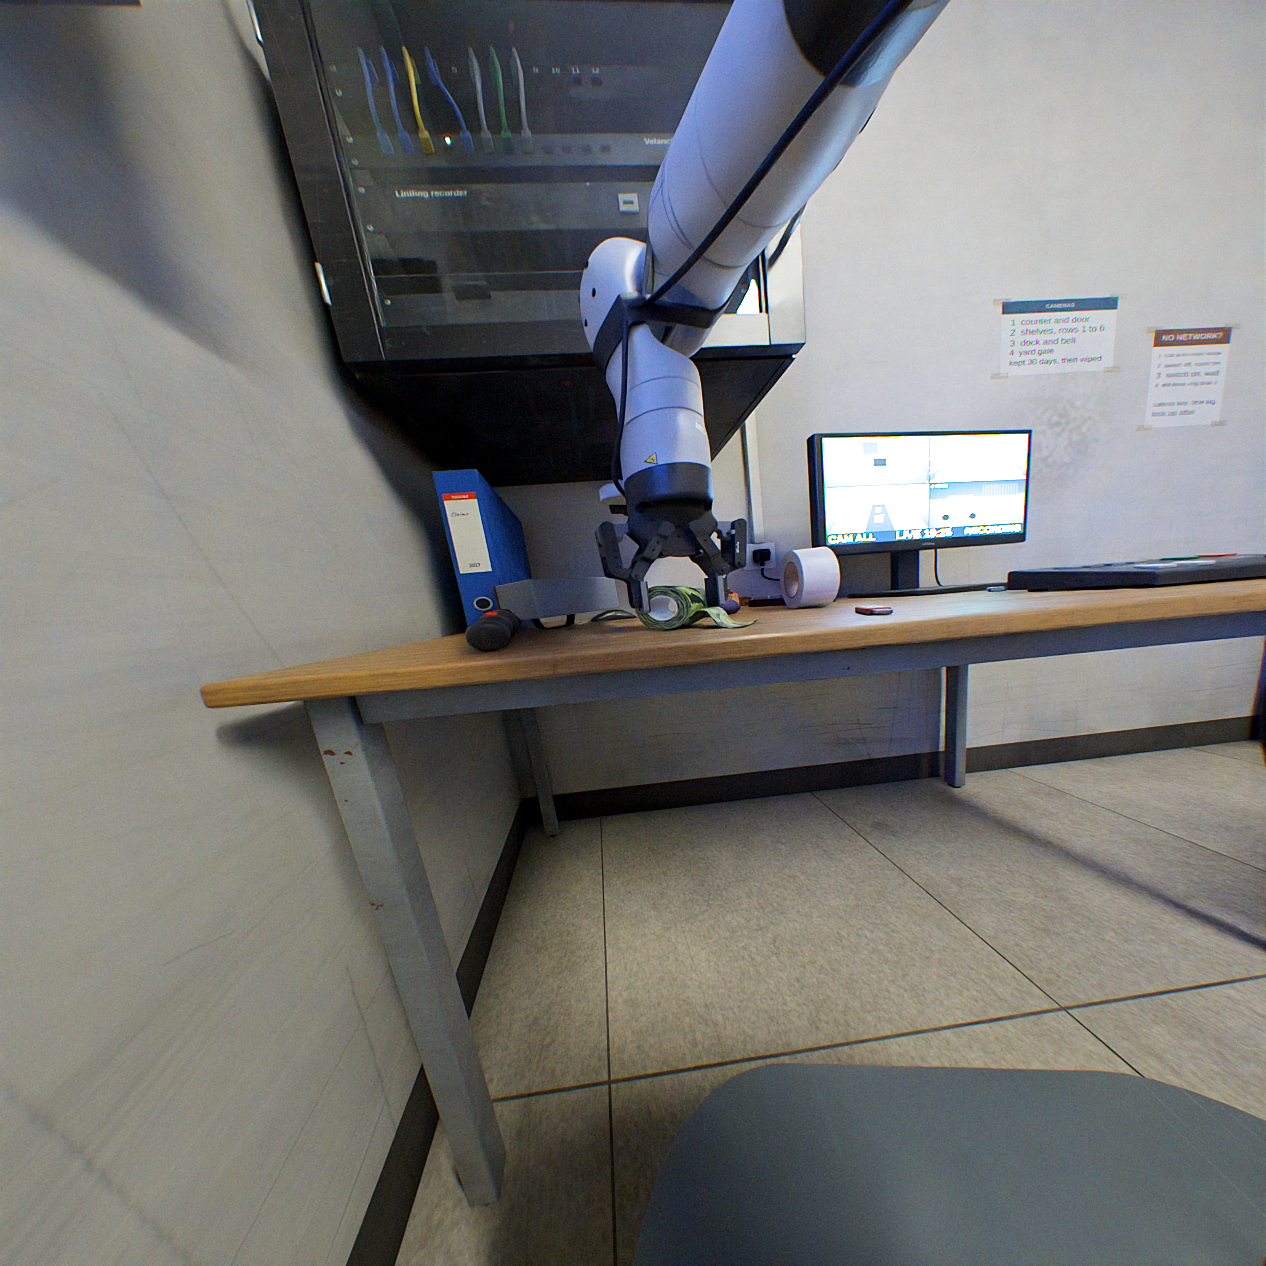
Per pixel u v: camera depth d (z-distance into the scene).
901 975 0.472
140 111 0.239
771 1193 0.190
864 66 0.108
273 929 0.238
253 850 0.234
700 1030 0.430
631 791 0.880
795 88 0.116
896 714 0.897
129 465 0.201
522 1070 0.406
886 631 0.214
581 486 0.750
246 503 0.269
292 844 0.261
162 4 0.267
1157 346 0.787
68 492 0.175
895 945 0.511
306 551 0.319
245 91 0.336
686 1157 0.205
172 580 0.213
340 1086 0.268
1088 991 0.437
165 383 0.227
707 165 0.145
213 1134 0.191
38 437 0.168
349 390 0.425
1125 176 0.725
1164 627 0.270
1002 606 0.259
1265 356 0.809
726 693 0.854
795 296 0.376
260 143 0.345
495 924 0.591
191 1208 0.178
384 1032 0.319
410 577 0.498
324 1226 0.240
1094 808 0.765
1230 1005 0.412
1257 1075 0.355
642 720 0.850
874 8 0.097
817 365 0.743
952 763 0.871
